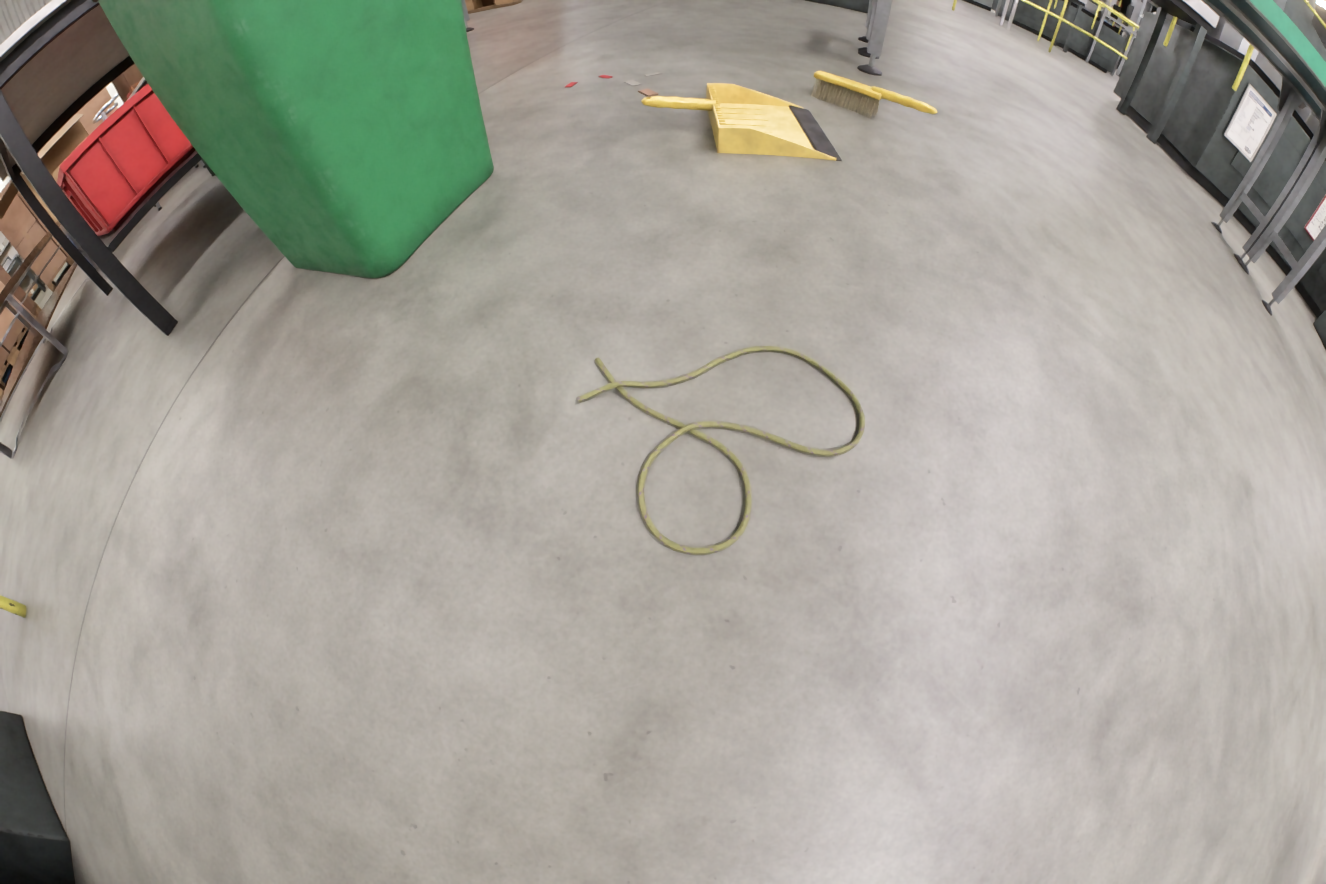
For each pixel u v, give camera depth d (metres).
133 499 0.392
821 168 0.600
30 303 1.137
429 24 0.357
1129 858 0.134
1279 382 0.374
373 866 0.218
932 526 0.338
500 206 0.584
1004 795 0.221
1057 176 0.663
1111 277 0.496
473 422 0.410
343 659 0.307
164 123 0.390
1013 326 0.439
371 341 0.474
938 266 0.488
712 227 0.527
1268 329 0.465
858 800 0.243
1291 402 0.342
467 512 0.368
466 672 0.305
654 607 0.326
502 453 0.393
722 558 0.340
